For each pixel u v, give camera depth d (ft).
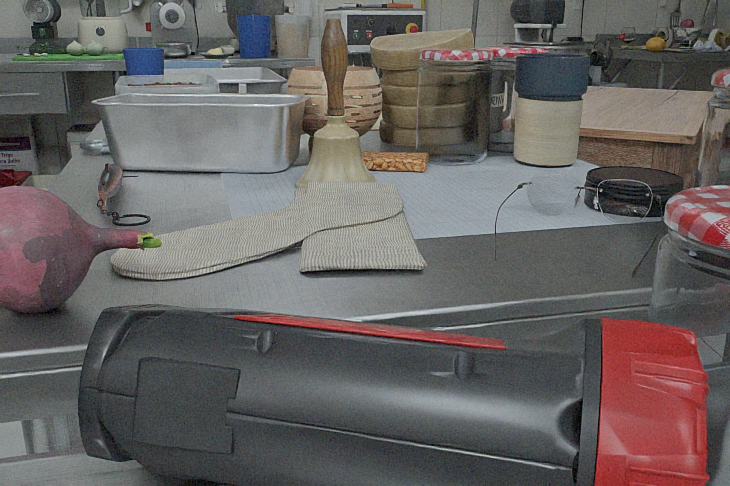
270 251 1.626
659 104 7.640
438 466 0.785
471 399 0.787
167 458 0.898
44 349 1.174
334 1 11.695
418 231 1.815
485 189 2.262
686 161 6.717
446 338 0.856
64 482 1.044
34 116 10.721
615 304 1.433
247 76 6.065
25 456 1.039
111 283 1.460
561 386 0.773
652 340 0.809
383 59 2.926
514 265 1.574
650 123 6.252
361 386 0.821
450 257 1.625
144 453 0.907
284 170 2.535
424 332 0.888
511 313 1.377
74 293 1.407
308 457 0.831
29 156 10.718
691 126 6.084
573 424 0.769
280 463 0.845
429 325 1.340
